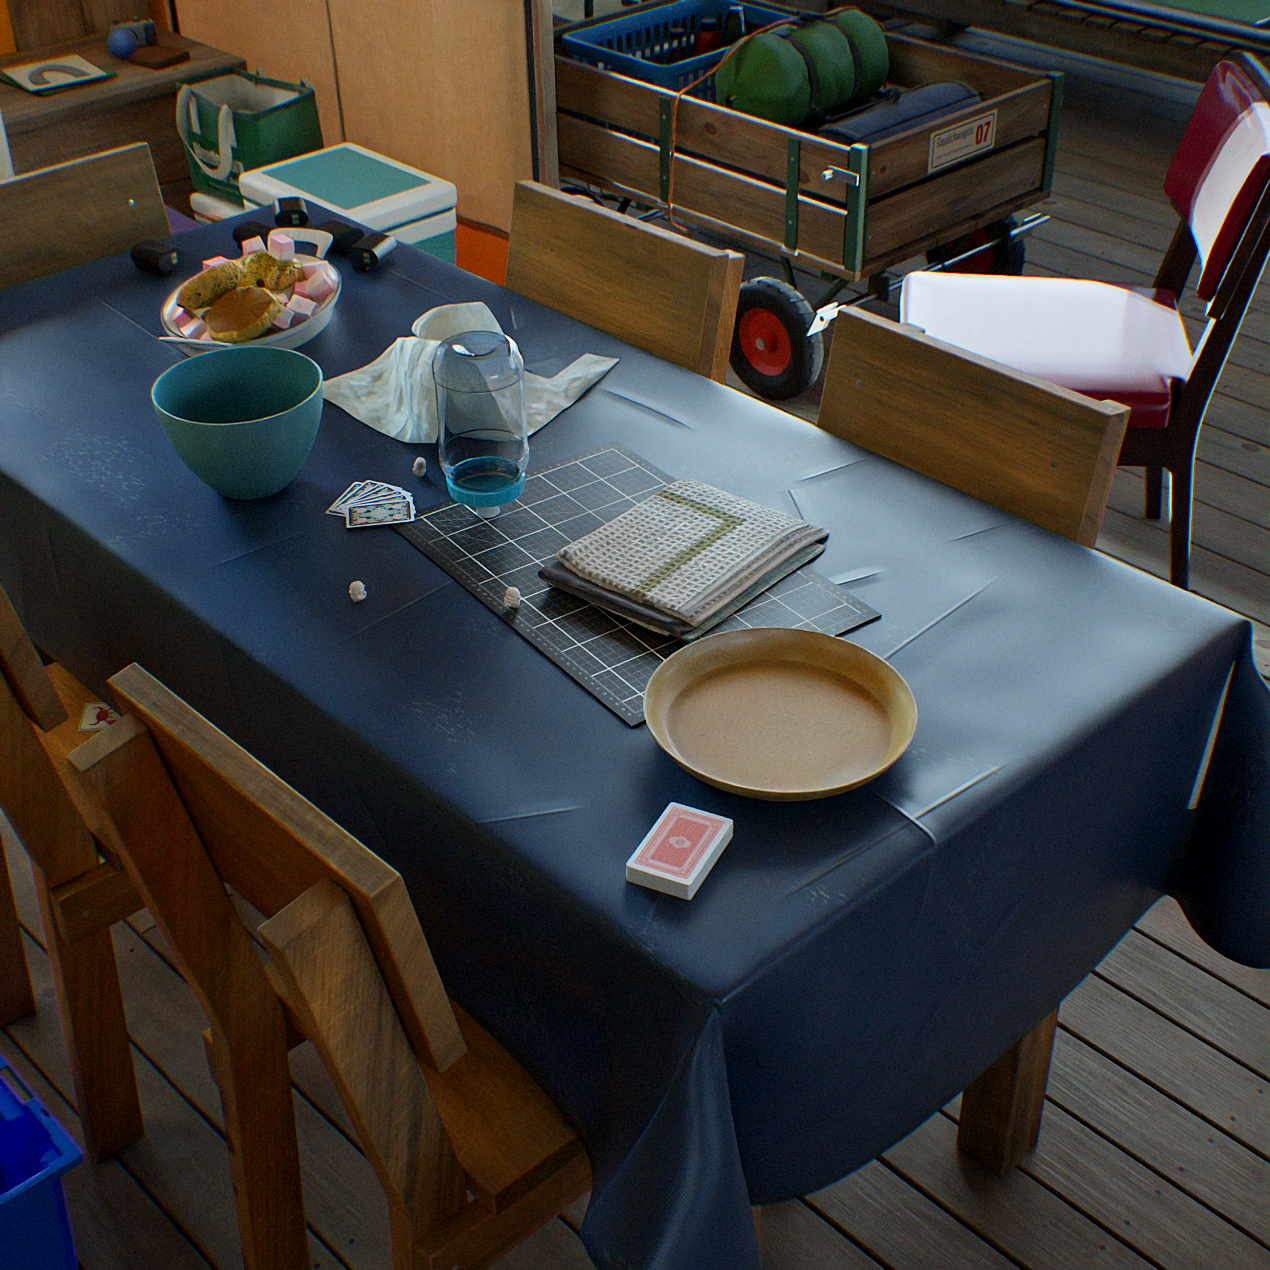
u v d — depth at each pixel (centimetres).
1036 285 315.0
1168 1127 222.2
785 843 150.7
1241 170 271.0
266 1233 191.7
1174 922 251.7
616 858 149.4
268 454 192.5
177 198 440.5
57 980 207.0
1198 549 331.5
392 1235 161.7
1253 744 182.6
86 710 219.9
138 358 229.8
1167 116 526.1
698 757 158.9
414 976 139.5
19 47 447.3
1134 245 448.5
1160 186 480.7
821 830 151.9
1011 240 404.3
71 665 213.4
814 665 170.0
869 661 167.6
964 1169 217.6
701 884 146.7
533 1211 166.5
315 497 199.8
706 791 156.5
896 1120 167.4
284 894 151.8
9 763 188.0
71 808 195.8
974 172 370.7
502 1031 164.3
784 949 140.4
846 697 165.9
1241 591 319.8
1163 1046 233.0
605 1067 151.8
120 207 266.3
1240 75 290.9
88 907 200.0
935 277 319.3
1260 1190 214.2
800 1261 207.5
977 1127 216.0
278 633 177.5
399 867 167.3
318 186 381.8
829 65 384.6
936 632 175.7
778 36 382.1
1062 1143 220.6
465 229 413.0
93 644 204.8
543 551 189.0
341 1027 140.7
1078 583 182.1
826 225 356.2
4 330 237.6
